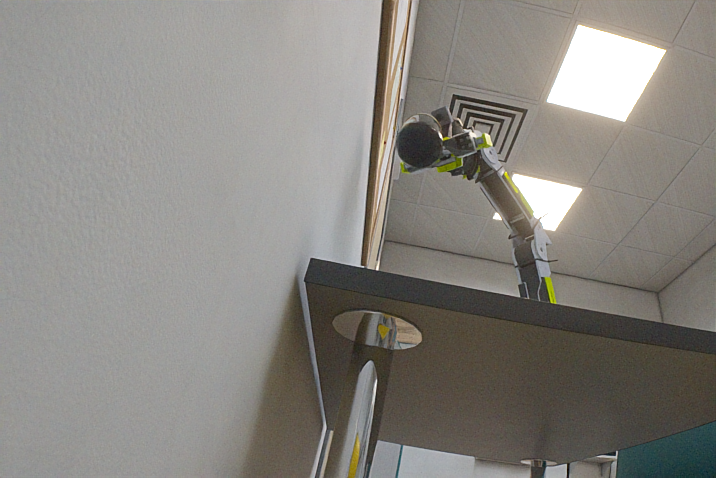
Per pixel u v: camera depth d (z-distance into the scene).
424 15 2.240
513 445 0.795
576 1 1.934
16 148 0.072
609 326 0.342
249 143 0.202
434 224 3.808
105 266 0.109
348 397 0.365
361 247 1.138
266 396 0.338
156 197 0.130
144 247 0.128
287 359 0.401
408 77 2.563
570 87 2.358
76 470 0.104
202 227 0.169
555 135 2.699
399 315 0.380
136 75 0.105
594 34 2.039
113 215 0.109
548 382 0.454
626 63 2.114
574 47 2.140
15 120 0.070
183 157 0.142
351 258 0.895
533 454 0.853
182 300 0.162
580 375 0.420
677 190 2.763
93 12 0.083
